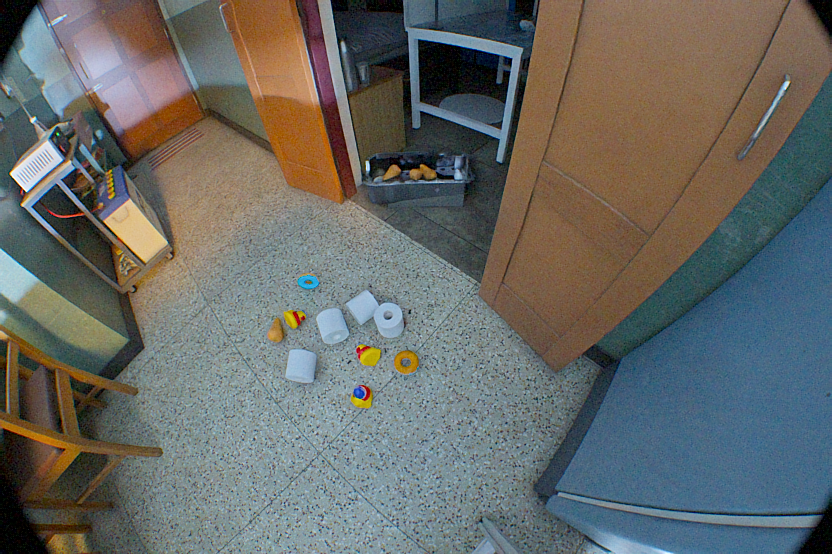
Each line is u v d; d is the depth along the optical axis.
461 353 1.115
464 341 1.143
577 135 0.518
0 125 0.503
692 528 0.209
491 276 1.081
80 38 1.136
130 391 0.929
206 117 2.588
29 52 0.827
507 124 1.552
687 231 0.412
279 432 0.936
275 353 1.116
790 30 0.135
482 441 0.923
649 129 0.391
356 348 1.097
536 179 0.668
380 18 1.957
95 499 0.649
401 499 0.816
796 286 0.252
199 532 0.682
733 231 0.440
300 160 1.475
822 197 0.231
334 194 1.553
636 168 0.450
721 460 0.244
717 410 0.312
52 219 0.825
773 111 0.192
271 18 0.834
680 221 0.416
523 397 1.006
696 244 0.406
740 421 0.252
